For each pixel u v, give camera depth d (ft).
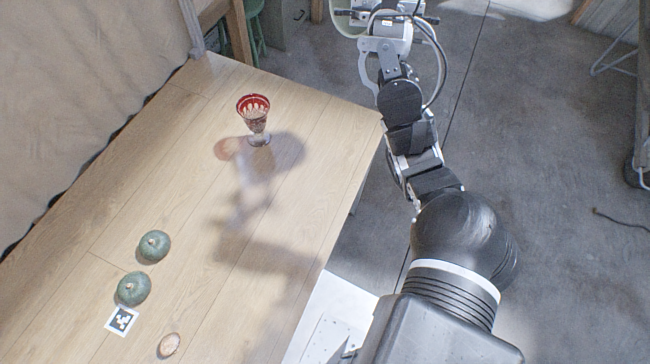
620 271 5.276
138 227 2.797
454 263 1.125
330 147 3.287
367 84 1.640
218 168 3.111
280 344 2.423
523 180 6.026
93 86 2.819
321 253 2.768
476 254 1.125
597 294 5.080
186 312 2.496
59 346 2.339
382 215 5.556
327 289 3.430
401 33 1.495
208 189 3.001
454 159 6.174
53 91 2.502
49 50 2.396
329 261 5.139
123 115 3.259
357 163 3.212
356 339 3.161
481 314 1.064
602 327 4.845
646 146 5.648
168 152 3.169
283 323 2.493
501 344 0.937
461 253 1.130
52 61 2.449
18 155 2.430
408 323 0.949
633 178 5.806
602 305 5.002
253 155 3.198
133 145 3.188
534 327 4.806
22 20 2.163
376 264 5.152
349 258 5.177
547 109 6.907
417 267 1.202
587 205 5.838
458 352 0.918
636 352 4.695
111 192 2.939
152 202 2.913
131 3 2.847
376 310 1.332
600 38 8.176
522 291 5.053
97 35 2.661
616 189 6.032
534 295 5.031
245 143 3.261
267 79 3.687
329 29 7.788
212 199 2.955
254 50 6.255
